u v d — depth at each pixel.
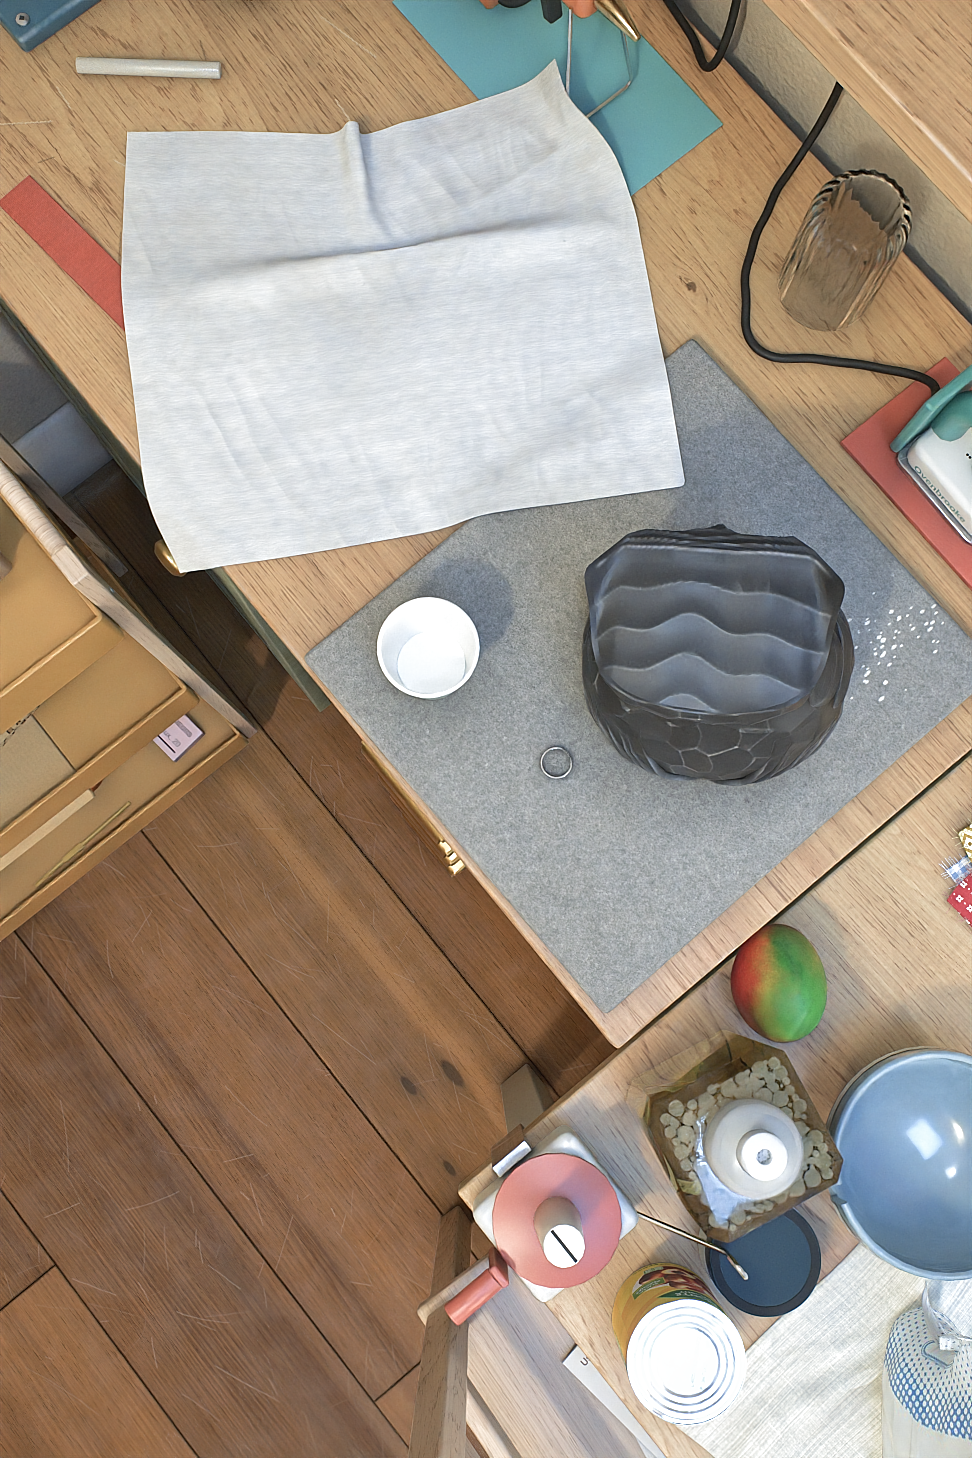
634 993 0.863
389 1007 1.745
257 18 0.964
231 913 1.763
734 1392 0.864
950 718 0.889
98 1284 1.694
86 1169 1.715
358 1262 1.698
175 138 0.949
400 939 1.758
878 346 0.928
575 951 0.855
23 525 1.109
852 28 0.524
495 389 0.921
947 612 0.900
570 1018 1.743
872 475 0.909
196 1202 1.709
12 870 1.665
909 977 1.002
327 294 0.930
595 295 0.931
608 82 0.955
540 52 0.959
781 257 0.937
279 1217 1.706
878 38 0.524
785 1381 0.959
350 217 0.935
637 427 0.905
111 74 0.953
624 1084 0.991
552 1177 0.925
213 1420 1.670
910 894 1.011
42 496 1.435
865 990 1.001
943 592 0.902
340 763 1.792
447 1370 1.057
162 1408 1.675
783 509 0.898
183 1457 1.664
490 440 0.916
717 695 0.705
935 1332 0.904
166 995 1.747
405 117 0.953
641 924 0.857
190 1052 1.736
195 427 0.917
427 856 1.774
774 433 0.906
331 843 1.776
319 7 0.965
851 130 0.932
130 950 1.755
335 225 0.939
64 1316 1.689
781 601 0.701
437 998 1.746
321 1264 1.698
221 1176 1.714
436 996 1.747
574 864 0.863
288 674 1.810
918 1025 0.997
